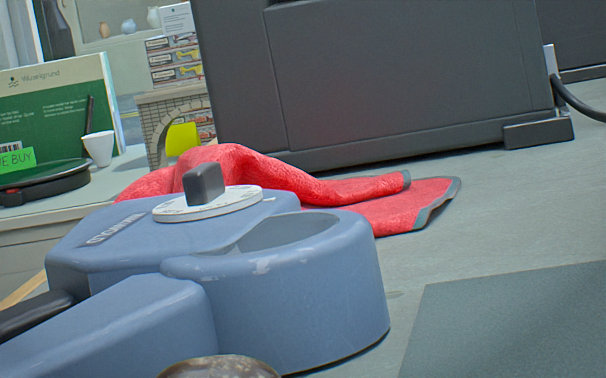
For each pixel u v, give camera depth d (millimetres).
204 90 2818
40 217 2744
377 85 737
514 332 397
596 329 386
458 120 730
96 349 374
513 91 724
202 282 412
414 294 475
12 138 3459
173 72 3300
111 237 479
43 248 2768
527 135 716
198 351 402
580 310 406
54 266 470
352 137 742
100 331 379
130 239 469
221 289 409
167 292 405
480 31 725
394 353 413
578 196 578
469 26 726
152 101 2841
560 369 359
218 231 452
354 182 676
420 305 445
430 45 730
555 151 692
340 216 447
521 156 697
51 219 2740
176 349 395
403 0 731
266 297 406
